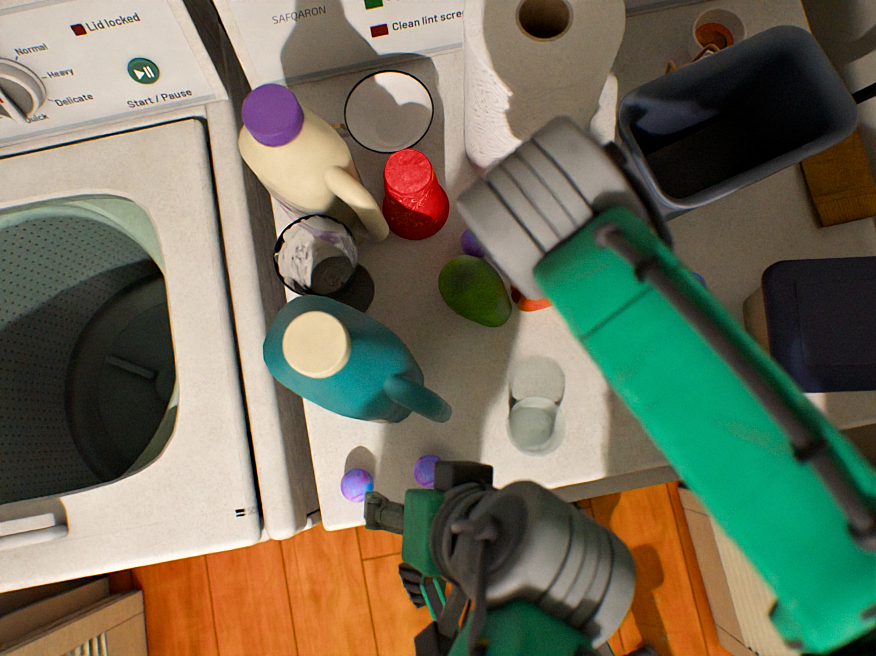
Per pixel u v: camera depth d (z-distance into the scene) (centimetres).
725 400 24.9
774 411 23.4
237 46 73.5
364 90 74.5
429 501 42.4
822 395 70.3
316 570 158.1
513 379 72.3
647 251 27.8
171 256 76.0
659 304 27.0
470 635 31.0
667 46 78.0
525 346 72.8
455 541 40.4
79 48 70.5
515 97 55.3
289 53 75.4
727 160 74.8
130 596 152.4
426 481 67.7
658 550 154.9
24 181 78.5
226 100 80.0
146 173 77.9
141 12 68.3
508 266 31.7
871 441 99.4
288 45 74.5
